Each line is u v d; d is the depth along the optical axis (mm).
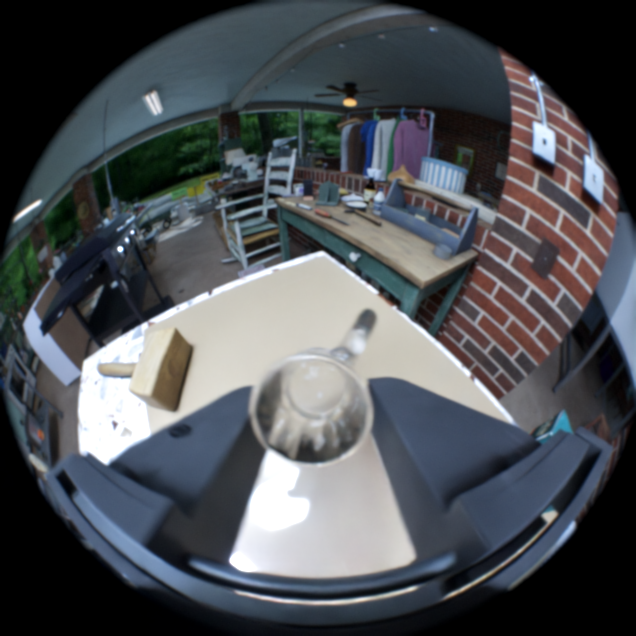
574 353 1098
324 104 3194
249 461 55
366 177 1127
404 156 1031
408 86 1413
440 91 1206
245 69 941
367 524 155
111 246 561
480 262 559
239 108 2276
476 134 1700
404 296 618
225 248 2305
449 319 1005
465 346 744
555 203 214
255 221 1667
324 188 954
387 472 55
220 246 2359
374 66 991
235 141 2399
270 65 889
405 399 66
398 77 1181
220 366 307
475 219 570
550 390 907
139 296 907
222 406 68
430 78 916
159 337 264
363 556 122
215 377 293
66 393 749
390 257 594
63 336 733
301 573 103
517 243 403
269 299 419
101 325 742
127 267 1394
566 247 240
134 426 214
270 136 7051
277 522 157
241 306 405
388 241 677
